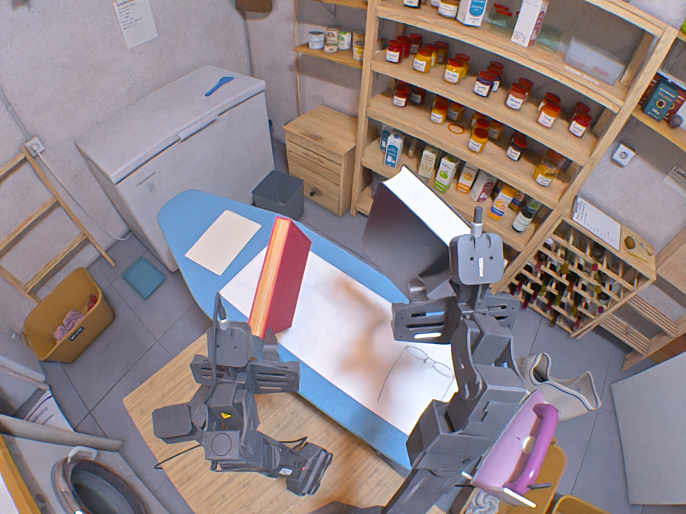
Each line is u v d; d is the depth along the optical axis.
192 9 1.529
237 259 0.865
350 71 1.760
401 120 1.456
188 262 0.852
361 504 0.672
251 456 0.316
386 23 1.405
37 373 1.355
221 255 0.867
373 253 0.523
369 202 2.122
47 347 1.420
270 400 0.821
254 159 1.950
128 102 1.571
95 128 1.398
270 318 0.495
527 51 0.896
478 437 0.241
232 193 1.950
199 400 0.731
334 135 1.839
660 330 1.446
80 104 1.321
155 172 1.376
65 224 1.592
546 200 1.230
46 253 1.546
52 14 0.922
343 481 0.706
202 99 1.516
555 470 1.115
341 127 1.892
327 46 1.498
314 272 0.847
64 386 1.409
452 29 0.986
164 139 1.319
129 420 1.365
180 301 1.784
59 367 1.467
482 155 1.336
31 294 1.439
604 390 1.510
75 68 1.185
